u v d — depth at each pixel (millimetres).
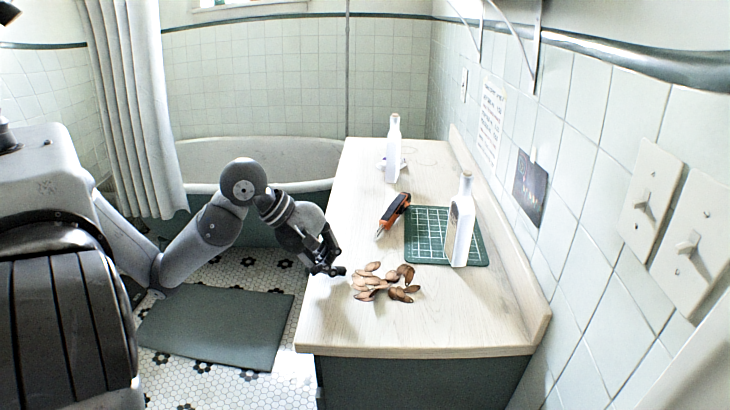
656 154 294
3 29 1412
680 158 264
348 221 886
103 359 195
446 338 581
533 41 606
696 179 241
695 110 244
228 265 2122
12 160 275
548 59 551
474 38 1042
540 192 603
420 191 1030
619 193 371
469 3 1095
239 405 1328
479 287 690
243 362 1509
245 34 2049
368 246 800
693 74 244
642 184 319
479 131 1019
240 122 2337
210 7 1908
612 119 379
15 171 251
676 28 265
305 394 1408
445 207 950
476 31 1014
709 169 232
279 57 2128
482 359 587
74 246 232
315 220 612
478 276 718
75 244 234
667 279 273
